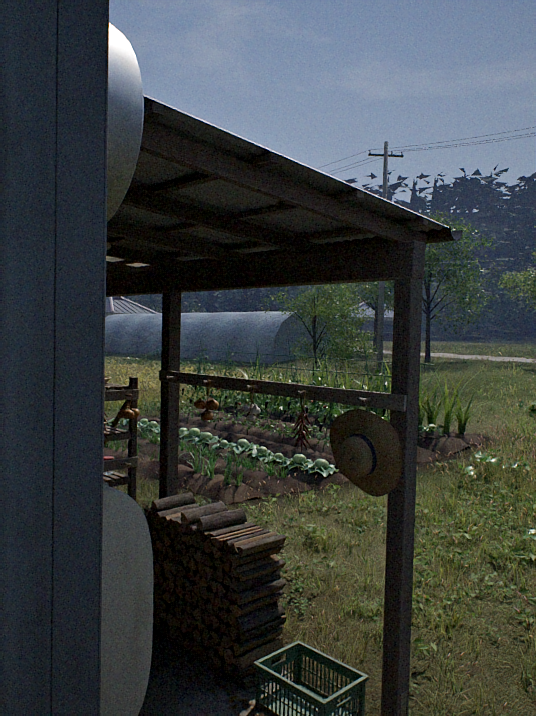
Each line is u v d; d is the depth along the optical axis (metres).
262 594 3.256
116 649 1.758
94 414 0.859
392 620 2.711
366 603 4.159
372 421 2.690
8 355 0.778
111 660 1.748
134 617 1.798
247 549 3.148
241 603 3.174
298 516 6.476
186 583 3.496
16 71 0.771
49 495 0.825
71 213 0.822
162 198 2.526
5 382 0.777
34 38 0.796
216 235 3.366
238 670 3.182
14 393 0.788
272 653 3.131
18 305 0.791
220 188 2.479
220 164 1.967
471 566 5.006
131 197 2.427
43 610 0.831
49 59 0.800
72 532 0.845
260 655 3.257
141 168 2.303
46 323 0.814
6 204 0.767
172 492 4.011
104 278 0.859
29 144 0.799
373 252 2.763
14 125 0.771
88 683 0.872
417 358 2.677
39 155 0.804
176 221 3.109
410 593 2.726
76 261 0.830
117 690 1.769
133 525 1.783
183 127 1.881
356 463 2.674
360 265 2.817
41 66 0.800
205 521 3.413
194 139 1.982
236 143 1.956
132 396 4.252
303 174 2.239
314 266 3.022
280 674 3.160
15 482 0.796
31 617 0.829
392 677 2.715
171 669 3.362
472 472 8.392
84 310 0.842
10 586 0.794
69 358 0.830
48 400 0.819
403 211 2.584
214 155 1.948
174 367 3.976
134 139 1.105
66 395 0.829
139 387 19.302
